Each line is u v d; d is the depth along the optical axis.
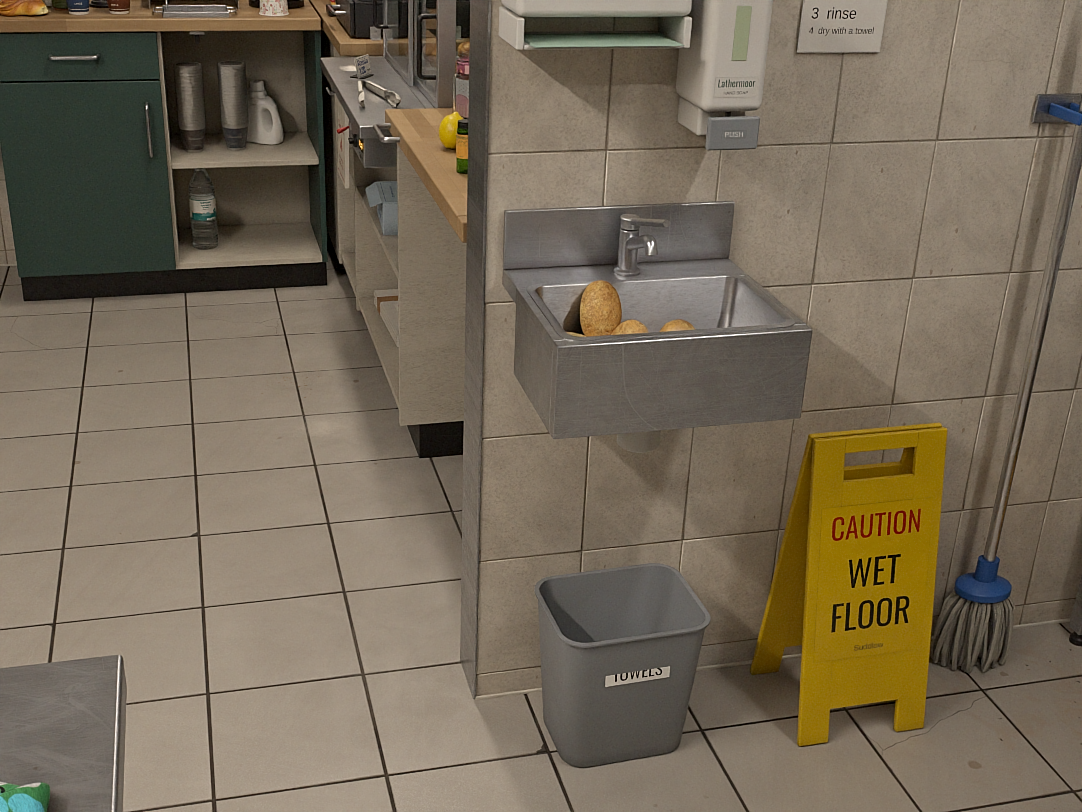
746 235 2.263
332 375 3.895
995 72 2.250
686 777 2.358
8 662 2.591
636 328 2.032
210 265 4.412
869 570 2.378
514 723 2.477
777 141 2.203
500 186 2.114
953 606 2.650
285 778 2.319
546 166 2.119
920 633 2.443
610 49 2.064
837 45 2.149
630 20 2.052
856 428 2.496
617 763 2.385
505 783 2.327
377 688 2.559
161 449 3.430
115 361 3.931
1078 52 2.274
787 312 2.029
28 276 4.256
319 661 2.630
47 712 1.076
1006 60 2.246
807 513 2.405
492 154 2.090
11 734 1.050
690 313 2.177
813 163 2.237
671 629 2.463
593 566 2.479
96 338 4.086
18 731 1.054
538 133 2.092
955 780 2.376
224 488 3.255
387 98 3.259
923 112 2.248
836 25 2.134
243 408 3.670
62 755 1.030
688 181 2.193
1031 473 2.654
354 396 3.768
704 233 2.225
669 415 1.969
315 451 3.451
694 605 2.359
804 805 2.303
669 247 2.220
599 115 2.106
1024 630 2.817
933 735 2.488
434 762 2.370
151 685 2.541
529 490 2.372
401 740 2.422
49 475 3.283
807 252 2.308
